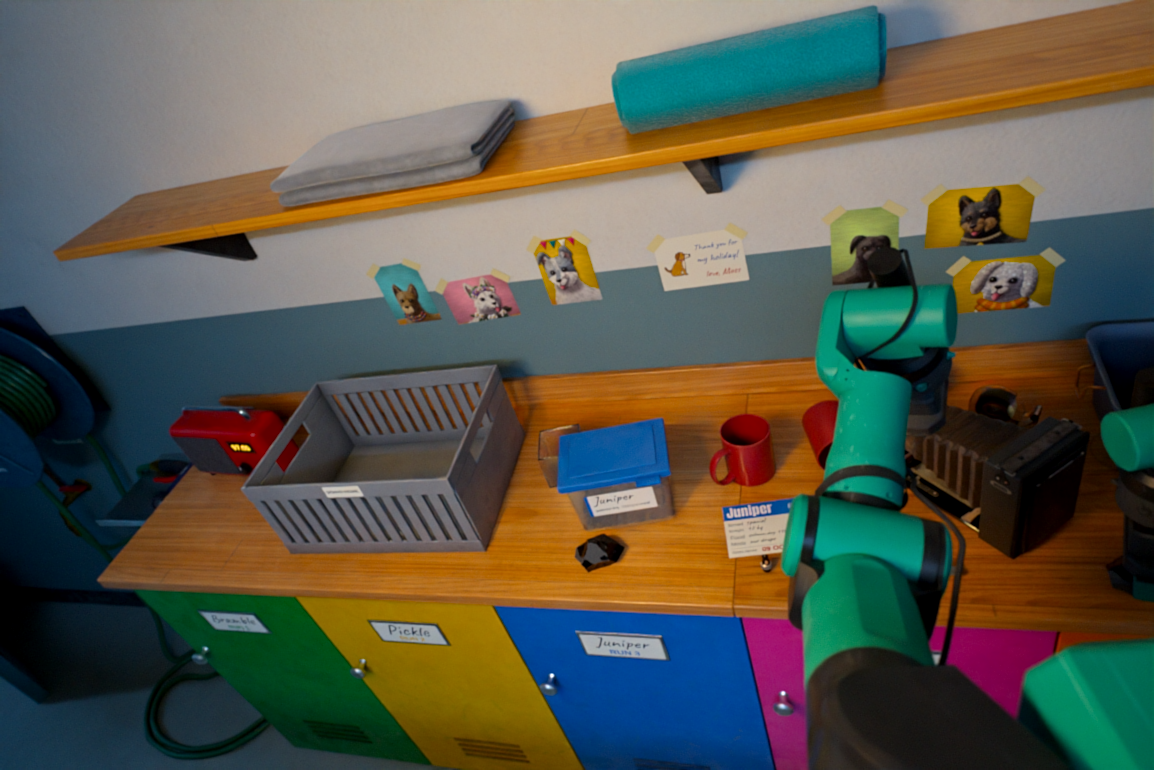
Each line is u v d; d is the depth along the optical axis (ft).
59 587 9.186
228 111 4.276
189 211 4.178
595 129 3.477
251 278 5.084
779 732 4.413
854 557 2.062
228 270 5.084
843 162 3.691
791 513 2.263
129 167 4.698
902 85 2.936
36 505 7.922
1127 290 3.794
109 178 4.792
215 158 4.508
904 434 2.366
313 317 5.194
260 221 3.783
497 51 3.713
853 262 4.021
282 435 4.610
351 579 4.323
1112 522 3.367
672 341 4.638
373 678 5.191
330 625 4.809
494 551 4.205
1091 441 3.743
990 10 3.145
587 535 4.119
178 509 5.315
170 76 4.212
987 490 3.254
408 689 5.180
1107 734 1.296
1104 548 3.280
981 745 1.294
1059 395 4.032
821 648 1.734
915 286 2.432
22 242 5.356
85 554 8.424
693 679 4.236
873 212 3.818
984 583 3.296
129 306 5.545
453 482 3.910
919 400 2.839
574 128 3.568
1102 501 3.463
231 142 4.408
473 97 3.896
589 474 3.877
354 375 5.487
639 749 4.983
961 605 3.244
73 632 8.922
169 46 4.093
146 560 4.953
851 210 3.836
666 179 3.954
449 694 5.085
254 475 4.351
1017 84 2.670
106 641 8.654
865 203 3.800
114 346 5.890
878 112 2.798
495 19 3.615
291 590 4.408
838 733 1.310
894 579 1.979
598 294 4.526
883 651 1.625
